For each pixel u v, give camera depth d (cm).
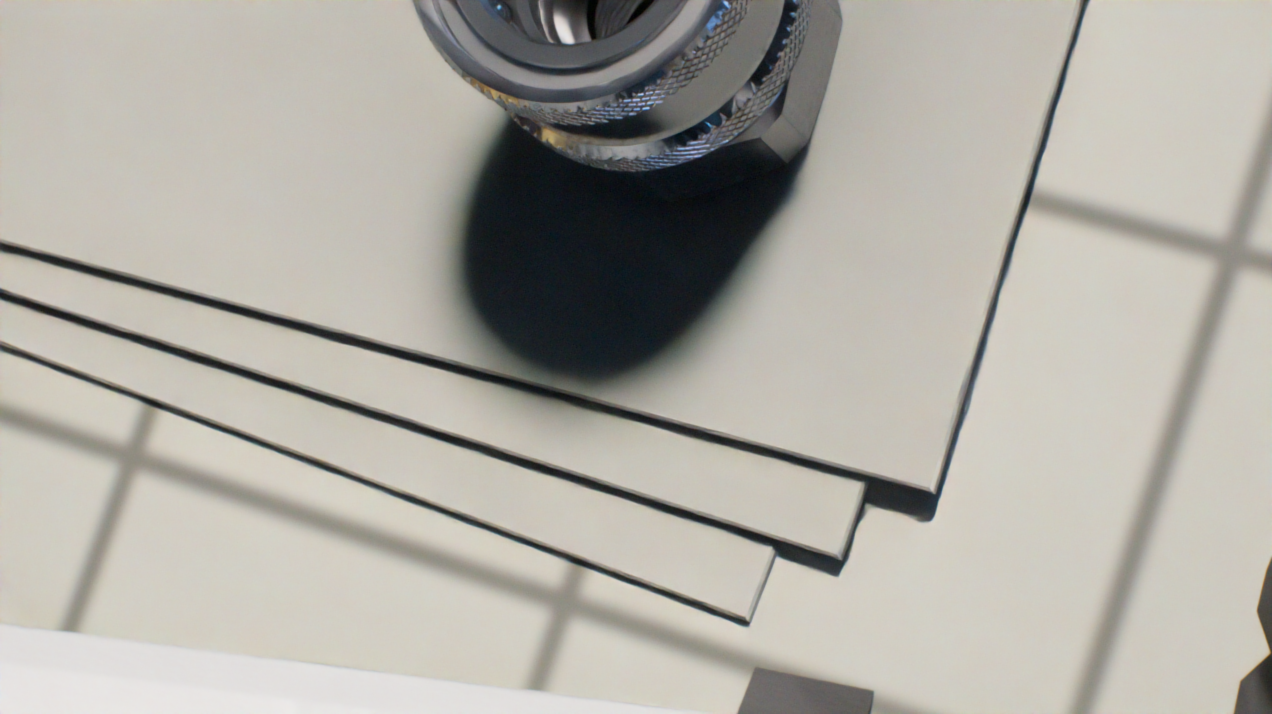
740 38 29.2
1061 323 31.1
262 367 33.3
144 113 34.2
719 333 31.7
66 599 33.8
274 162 33.6
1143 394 30.7
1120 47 31.5
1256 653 29.9
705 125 29.9
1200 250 30.8
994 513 30.9
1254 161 30.8
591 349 32.0
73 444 34.1
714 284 31.8
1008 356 31.2
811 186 31.7
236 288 33.4
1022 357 31.1
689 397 31.6
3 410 34.5
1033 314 31.2
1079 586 30.5
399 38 33.4
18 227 34.3
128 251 33.9
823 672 31.1
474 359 32.4
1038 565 30.7
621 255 32.1
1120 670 30.2
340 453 33.0
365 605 32.7
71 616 33.7
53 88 34.6
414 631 32.5
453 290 32.6
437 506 32.7
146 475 33.8
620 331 32.0
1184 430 30.5
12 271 34.4
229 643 33.1
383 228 33.0
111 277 34.1
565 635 32.0
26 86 34.7
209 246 33.6
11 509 34.2
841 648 31.1
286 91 33.7
